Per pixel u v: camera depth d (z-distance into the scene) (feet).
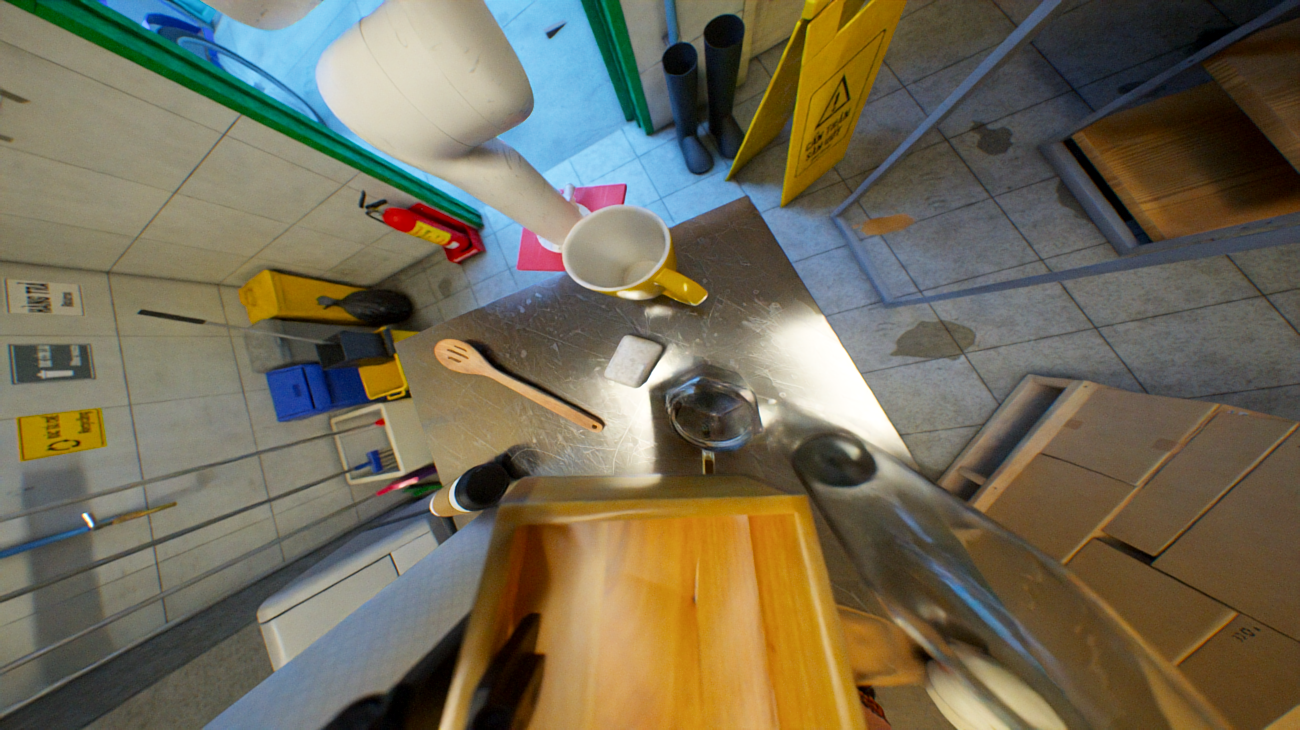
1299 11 1.994
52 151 2.189
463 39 0.542
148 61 1.856
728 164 3.300
